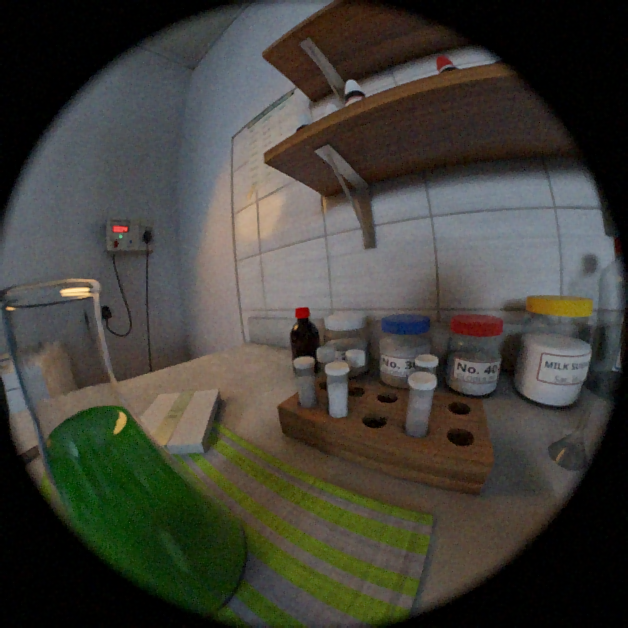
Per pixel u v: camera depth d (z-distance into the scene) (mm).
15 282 304
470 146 168
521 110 83
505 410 141
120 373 663
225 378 315
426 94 108
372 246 327
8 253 268
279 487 112
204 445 147
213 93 564
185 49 556
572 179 113
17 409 134
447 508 76
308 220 400
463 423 110
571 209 127
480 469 76
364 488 107
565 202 131
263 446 159
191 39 499
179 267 871
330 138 189
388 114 144
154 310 804
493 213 205
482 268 232
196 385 289
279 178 426
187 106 734
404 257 302
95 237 559
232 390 272
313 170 261
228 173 543
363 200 318
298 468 132
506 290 214
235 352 465
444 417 122
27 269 341
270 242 474
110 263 627
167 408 193
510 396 158
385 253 320
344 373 143
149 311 784
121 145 553
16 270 304
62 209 422
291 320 453
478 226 224
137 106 542
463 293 255
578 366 94
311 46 180
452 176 228
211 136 590
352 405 162
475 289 243
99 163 499
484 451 81
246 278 551
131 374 703
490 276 226
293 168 252
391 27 129
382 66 216
